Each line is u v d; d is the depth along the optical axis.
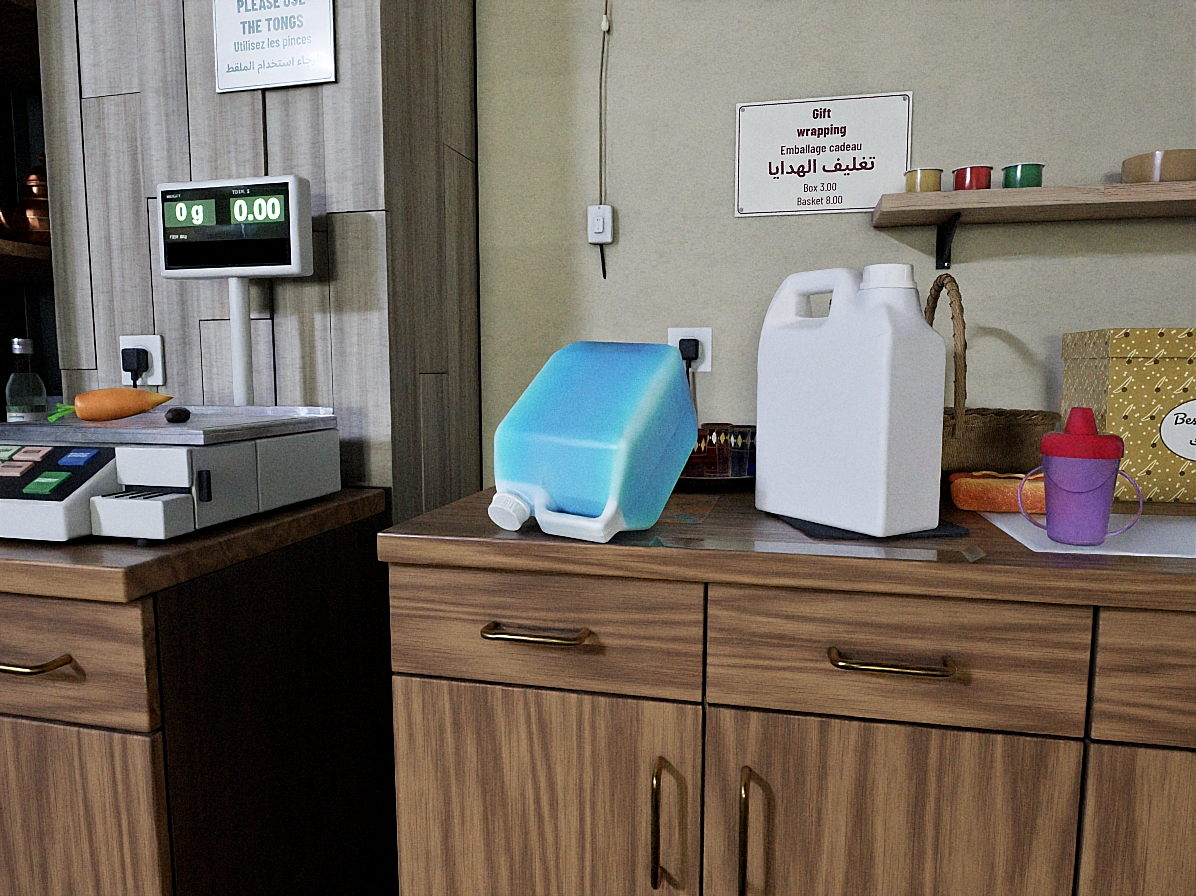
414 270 1.312
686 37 1.435
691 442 0.983
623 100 1.473
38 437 0.932
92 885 0.820
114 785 0.798
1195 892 0.760
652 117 1.464
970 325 1.374
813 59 1.389
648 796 0.883
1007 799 0.792
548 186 1.523
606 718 0.885
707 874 0.876
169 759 0.805
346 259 1.231
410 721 0.944
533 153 1.524
